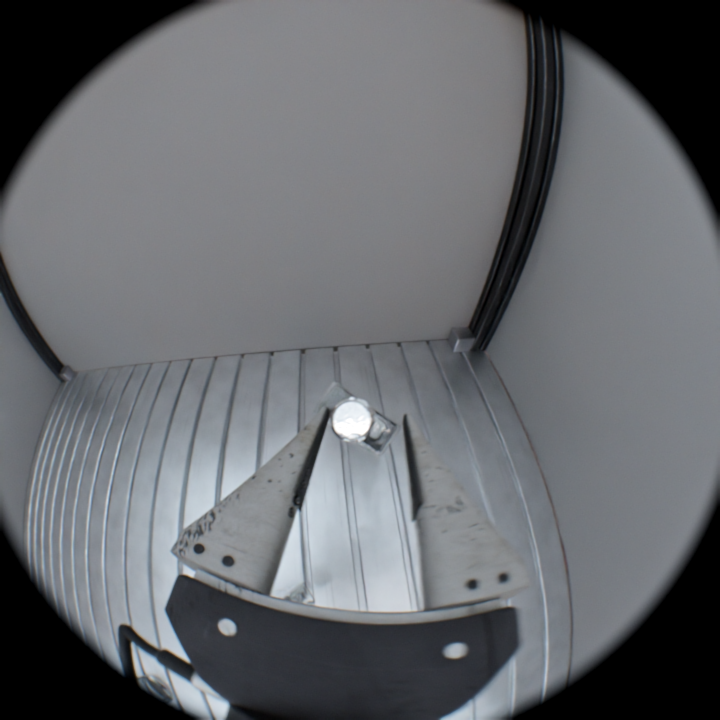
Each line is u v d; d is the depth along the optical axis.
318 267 0.330
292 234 0.286
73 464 0.224
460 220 0.287
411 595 0.193
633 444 0.124
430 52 0.099
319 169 0.225
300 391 0.400
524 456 0.300
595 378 0.193
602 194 0.122
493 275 0.345
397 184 0.248
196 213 0.234
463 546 0.064
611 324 0.164
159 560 0.176
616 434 0.153
